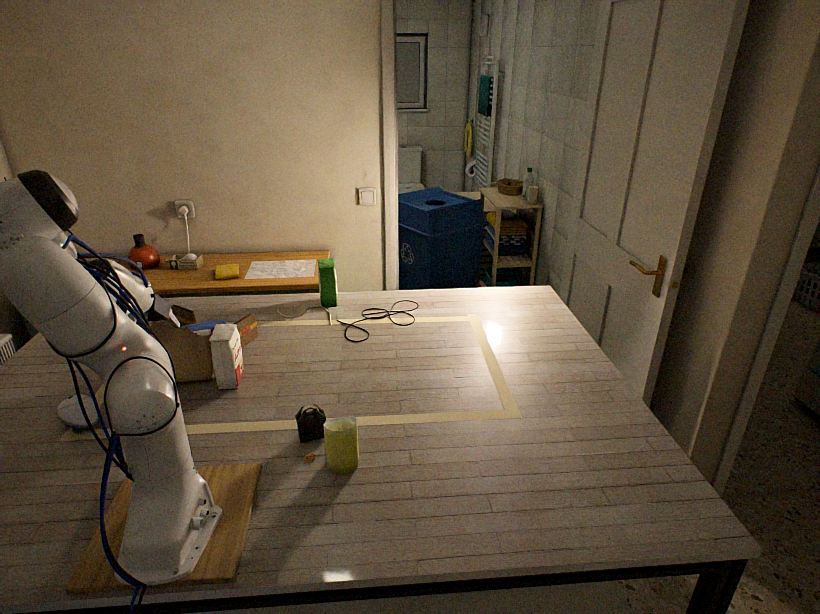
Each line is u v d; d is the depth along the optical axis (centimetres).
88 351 83.1
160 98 225.5
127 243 251.2
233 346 148.2
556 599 159.7
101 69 218.7
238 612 155.8
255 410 143.7
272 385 154.4
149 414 84.0
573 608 157.1
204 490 106.4
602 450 129.6
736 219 166.3
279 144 238.2
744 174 162.1
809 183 152.2
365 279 270.9
